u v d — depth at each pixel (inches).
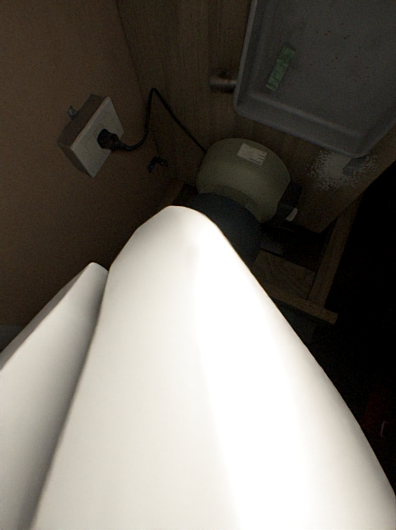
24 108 12.59
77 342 2.26
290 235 55.30
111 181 21.49
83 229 20.67
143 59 16.63
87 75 15.13
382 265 66.44
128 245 2.27
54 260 19.03
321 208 21.69
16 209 14.44
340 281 86.03
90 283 2.82
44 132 14.09
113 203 23.10
